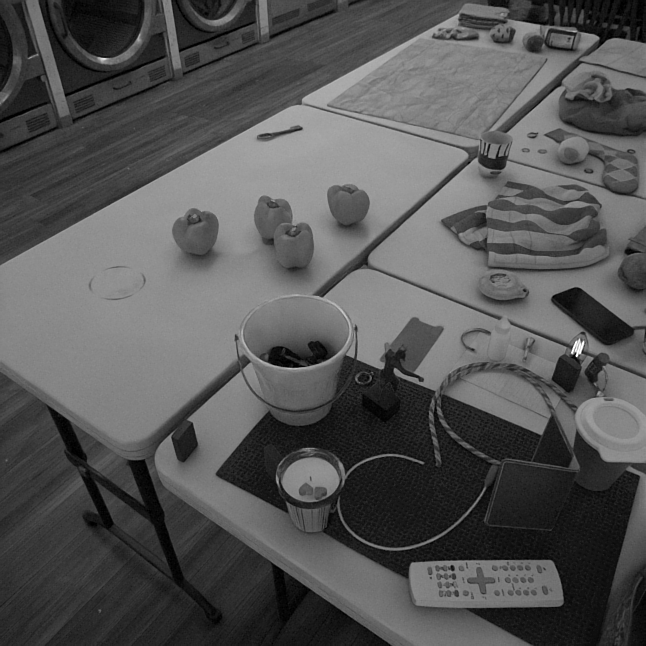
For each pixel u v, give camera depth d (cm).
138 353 110.4
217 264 130.3
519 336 112.9
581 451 84.1
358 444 94.7
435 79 206.9
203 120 389.0
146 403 101.6
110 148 361.0
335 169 161.1
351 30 525.0
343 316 93.2
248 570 168.5
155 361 108.9
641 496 87.7
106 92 399.8
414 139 174.1
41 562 170.4
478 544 82.2
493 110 187.2
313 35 515.5
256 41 495.8
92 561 170.6
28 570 168.7
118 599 162.6
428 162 163.7
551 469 74.9
